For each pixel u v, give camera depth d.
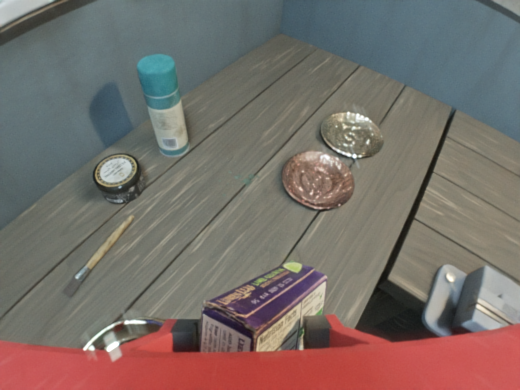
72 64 0.463
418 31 0.719
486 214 0.574
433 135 0.707
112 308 0.432
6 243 0.477
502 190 0.617
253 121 0.695
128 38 0.527
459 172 0.639
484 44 0.638
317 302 0.147
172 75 0.475
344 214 0.555
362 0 0.751
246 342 0.100
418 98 0.797
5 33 0.348
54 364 0.070
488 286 0.404
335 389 0.061
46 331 0.402
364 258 0.504
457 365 0.064
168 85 0.480
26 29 0.371
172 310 0.436
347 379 0.064
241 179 0.591
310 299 0.138
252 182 0.587
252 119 0.699
